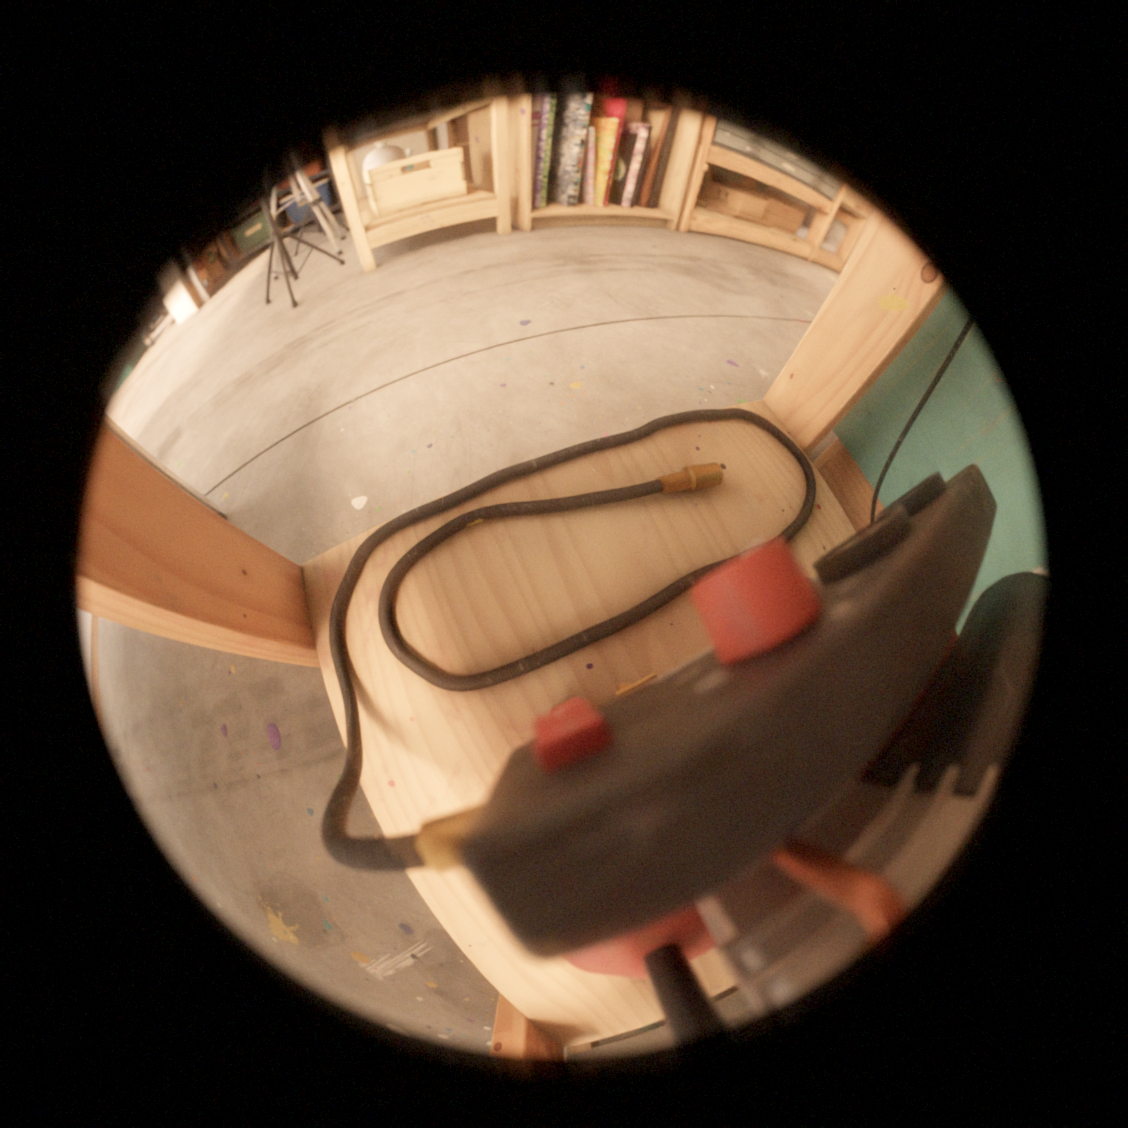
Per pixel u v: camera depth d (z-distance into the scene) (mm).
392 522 271
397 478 413
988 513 66
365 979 183
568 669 252
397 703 237
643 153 524
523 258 654
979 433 154
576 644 247
